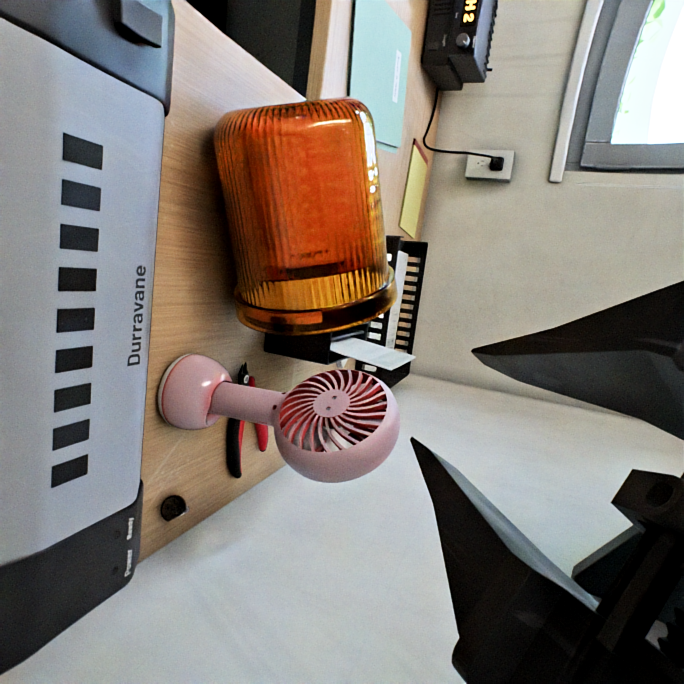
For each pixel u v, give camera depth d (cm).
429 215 138.7
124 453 30.5
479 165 128.3
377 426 35.7
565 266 126.7
